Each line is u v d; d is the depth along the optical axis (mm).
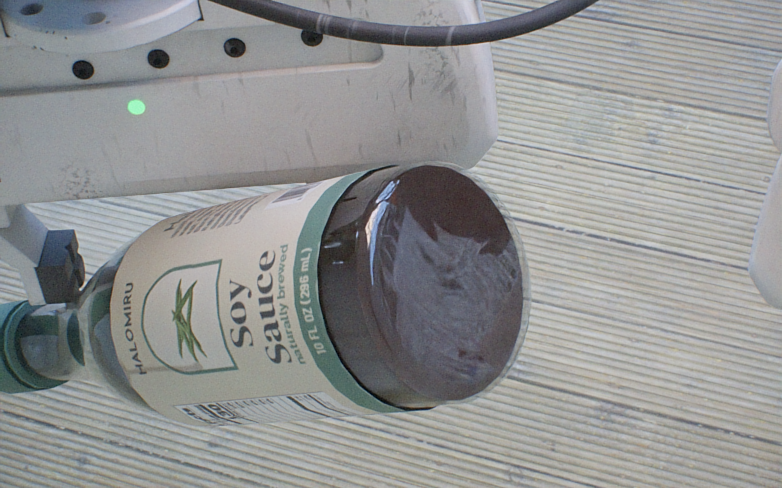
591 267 837
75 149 458
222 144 456
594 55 896
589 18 908
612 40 899
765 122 857
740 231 831
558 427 801
